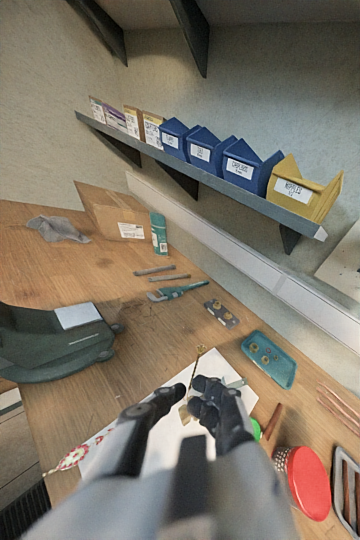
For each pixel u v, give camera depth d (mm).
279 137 344
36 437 199
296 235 362
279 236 438
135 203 717
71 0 457
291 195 231
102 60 550
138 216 649
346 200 316
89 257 506
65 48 491
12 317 204
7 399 623
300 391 419
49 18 450
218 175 315
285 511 56
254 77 328
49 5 440
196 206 602
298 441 318
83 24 490
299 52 274
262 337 523
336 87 264
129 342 341
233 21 308
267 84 320
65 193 673
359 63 240
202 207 584
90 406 240
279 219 242
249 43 311
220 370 372
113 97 615
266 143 364
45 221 489
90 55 529
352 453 343
